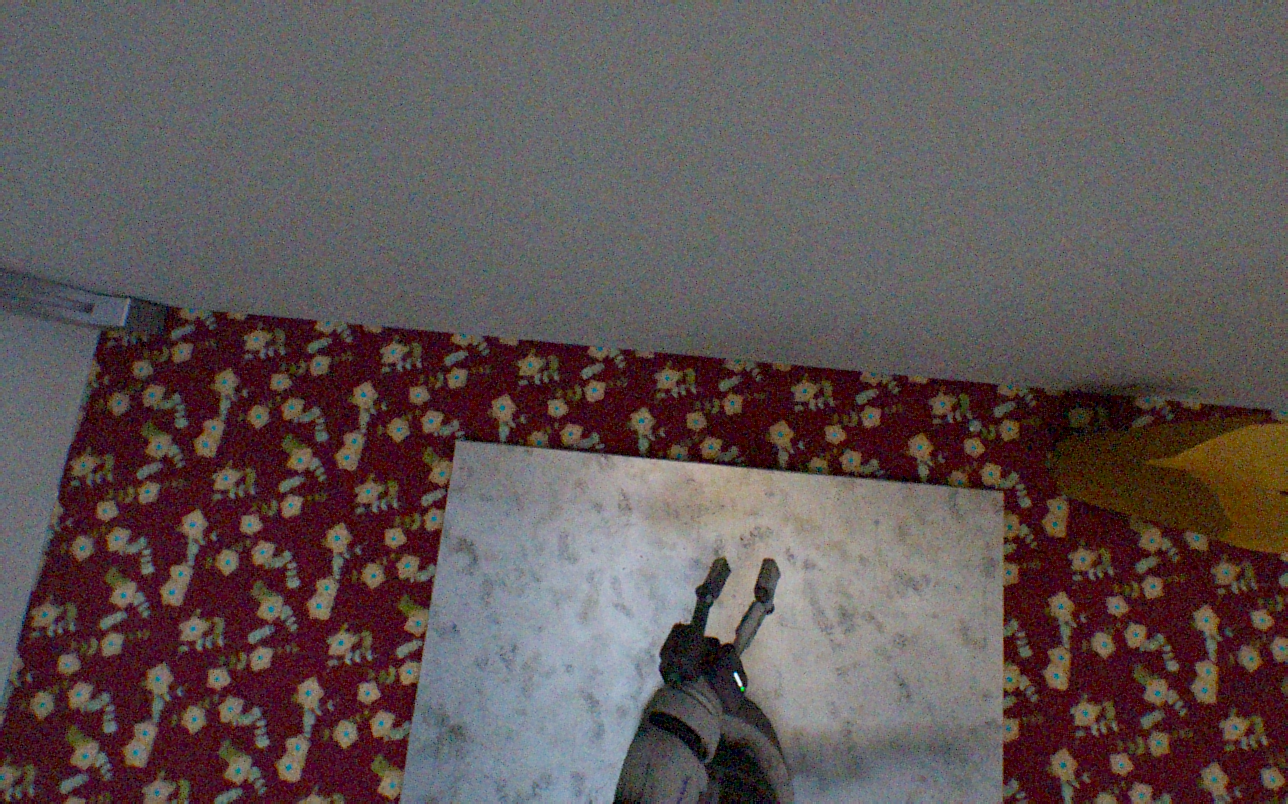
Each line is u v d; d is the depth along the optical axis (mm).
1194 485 325
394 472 462
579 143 142
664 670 258
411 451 464
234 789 423
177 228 249
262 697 434
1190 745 437
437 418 469
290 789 424
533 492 443
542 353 479
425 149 153
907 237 183
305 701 433
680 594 432
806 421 472
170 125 153
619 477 445
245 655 438
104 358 473
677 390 475
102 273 366
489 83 121
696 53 105
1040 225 165
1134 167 130
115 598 443
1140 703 441
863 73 107
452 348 478
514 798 408
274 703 433
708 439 469
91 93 140
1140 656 446
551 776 411
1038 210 155
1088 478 421
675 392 475
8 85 140
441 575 432
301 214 216
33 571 443
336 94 131
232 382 472
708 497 444
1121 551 459
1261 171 127
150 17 110
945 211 161
